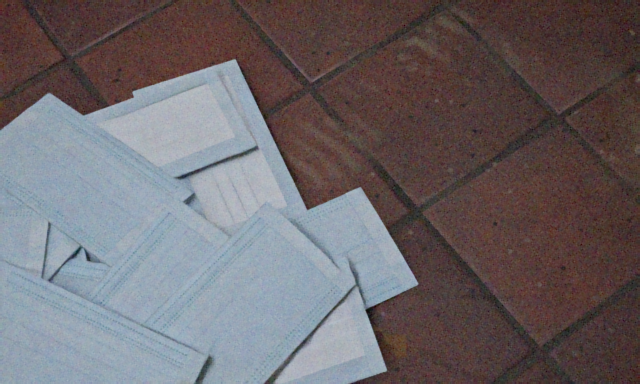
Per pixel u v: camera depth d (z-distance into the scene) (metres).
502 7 1.145
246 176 1.046
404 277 1.004
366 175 1.058
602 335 0.979
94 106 1.100
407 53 1.121
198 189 1.038
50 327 0.914
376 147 1.072
